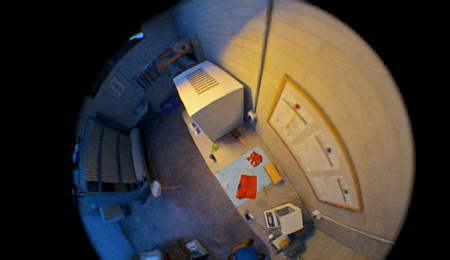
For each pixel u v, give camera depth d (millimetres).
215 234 1764
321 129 341
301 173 742
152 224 1742
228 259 1562
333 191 433
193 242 1592
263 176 1046
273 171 964
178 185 1917
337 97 189
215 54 570
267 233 953
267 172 989
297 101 367
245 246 1717
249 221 980
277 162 1068
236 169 1059
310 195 766
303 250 751
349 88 124
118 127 1116
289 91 364
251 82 565
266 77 423
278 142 817
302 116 402
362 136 166
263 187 1030
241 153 1085
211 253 1677
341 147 275
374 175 145
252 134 1115
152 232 1697
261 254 1649
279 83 387
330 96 213
